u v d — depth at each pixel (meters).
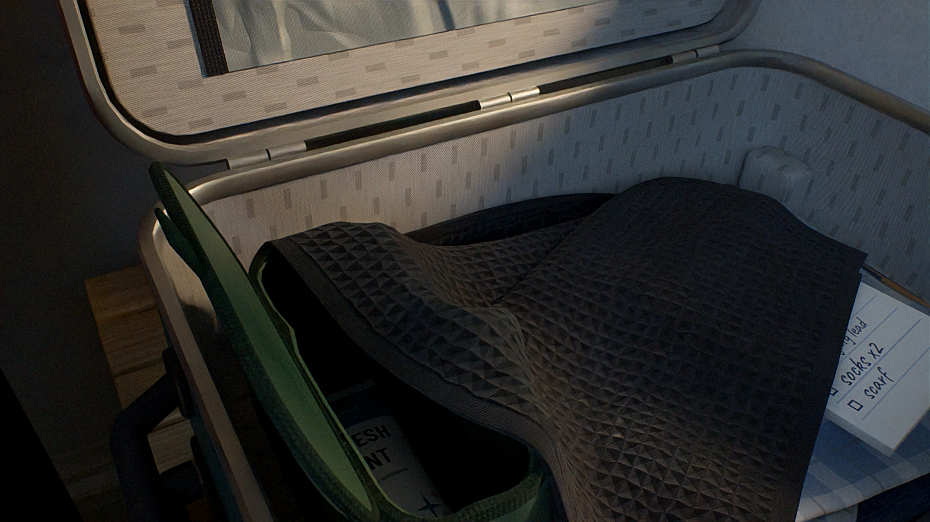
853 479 0.363
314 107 0.471
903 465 0.374
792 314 0.416
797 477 0.352
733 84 0.597
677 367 0.401
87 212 0.594
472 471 0.387
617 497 0.343
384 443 0.395
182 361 0.316
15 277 0.593
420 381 0.327
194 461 0.459
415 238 0.513
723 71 0.585
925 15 0.564
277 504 0.400
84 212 0.593
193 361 0.314
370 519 0.243
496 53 0.521
